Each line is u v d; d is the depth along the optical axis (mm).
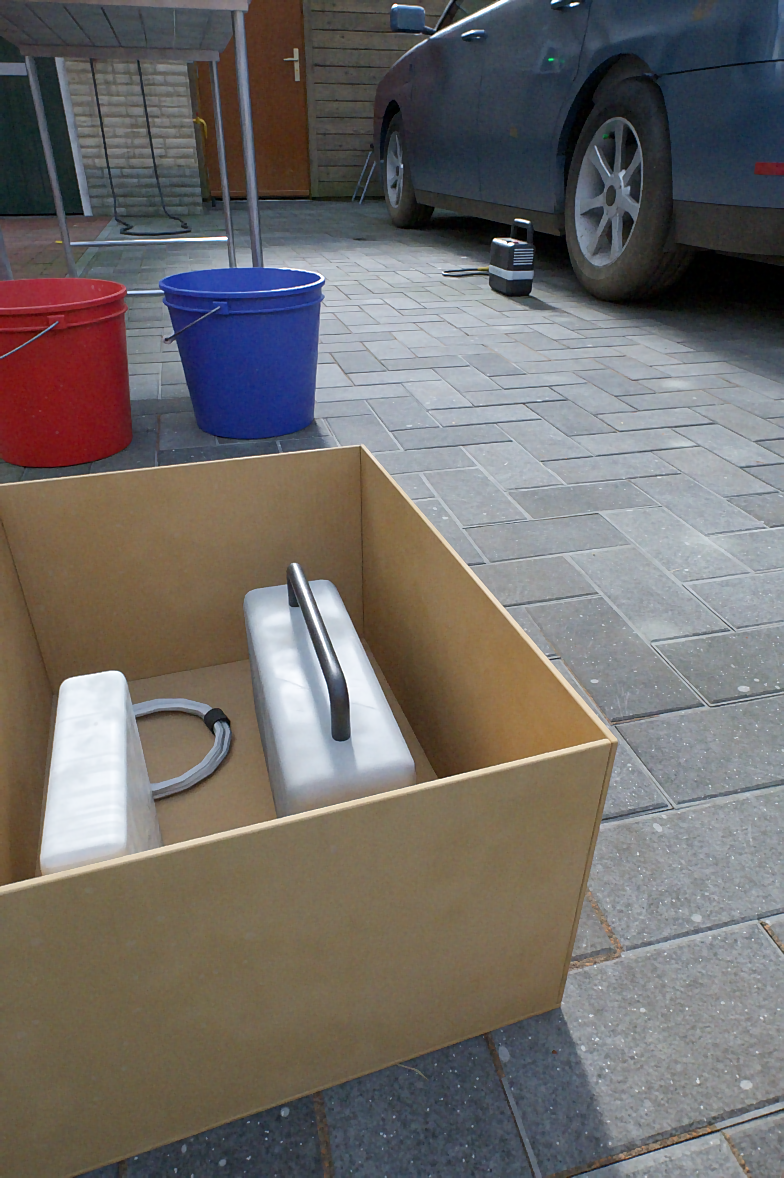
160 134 5297
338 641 544
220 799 596
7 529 618
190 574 691
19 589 640
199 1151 392
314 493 690
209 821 577
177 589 695
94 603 675
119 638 701
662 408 1508
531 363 1815
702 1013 455
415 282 2892
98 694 444
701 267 3266
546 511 1081
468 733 527
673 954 488
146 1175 382
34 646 662
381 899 346
